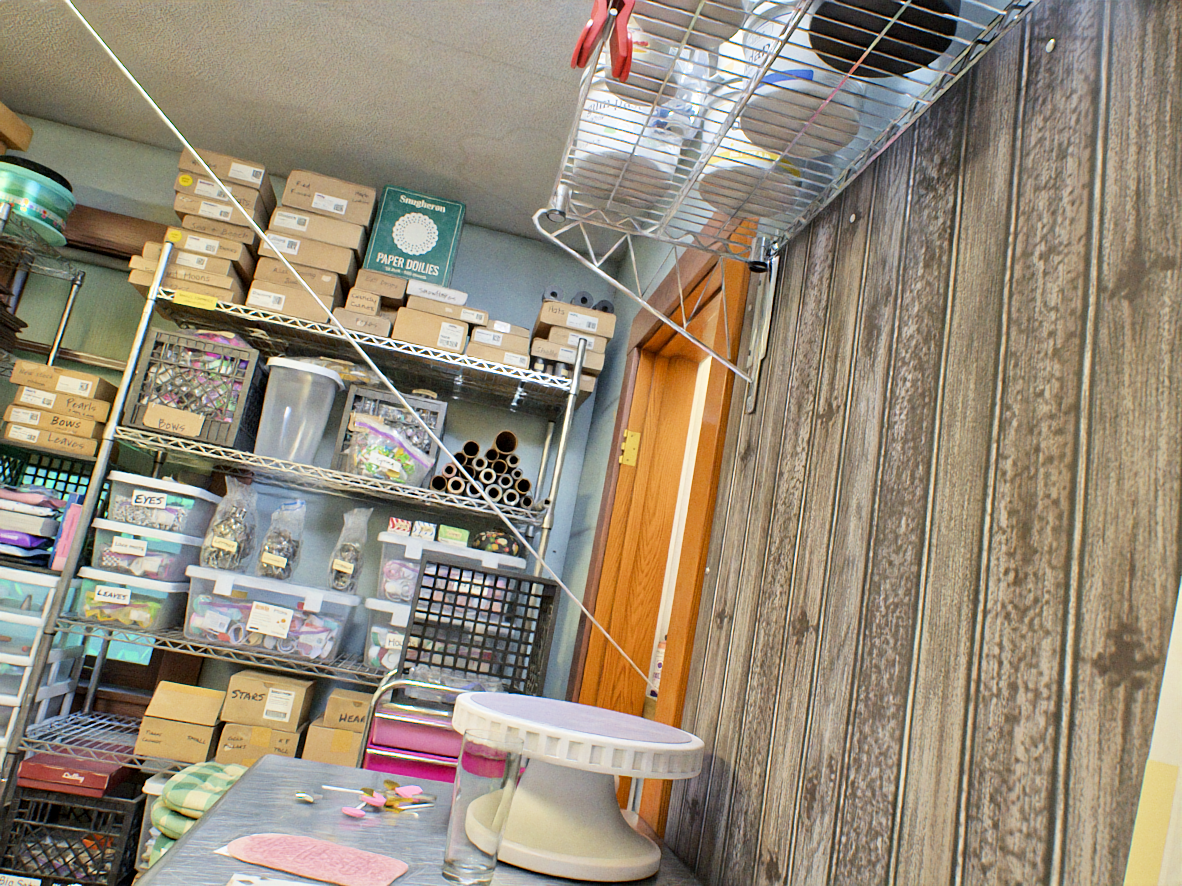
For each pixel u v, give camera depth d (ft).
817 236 3.891
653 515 7.385
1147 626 1.646
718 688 3.878
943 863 2.090
